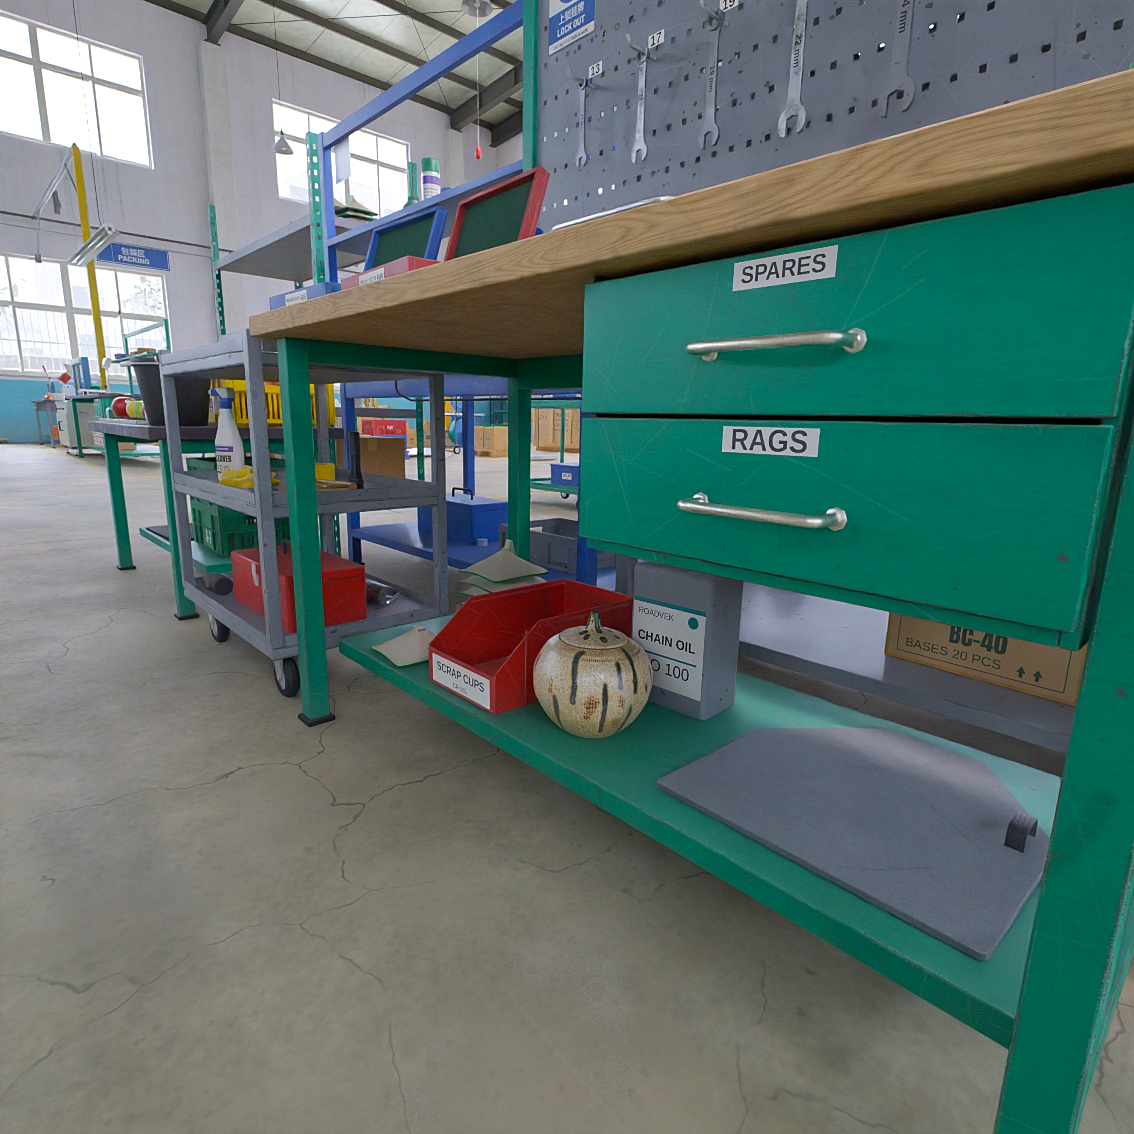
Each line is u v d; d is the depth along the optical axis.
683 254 0.600
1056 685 1.243
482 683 1.158
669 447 0.641
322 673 1.468
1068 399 0.413
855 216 0.481
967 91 0.969
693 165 1.312
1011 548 0.445
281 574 1.587
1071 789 0.447
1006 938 0.668
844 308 0.504
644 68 1.319
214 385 2.301
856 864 0.760
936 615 0.500
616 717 1.020
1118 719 0.424
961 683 1.331
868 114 1.069
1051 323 0.414
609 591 1.393
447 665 1.235
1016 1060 0.495
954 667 1.377
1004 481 0.443
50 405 12.582
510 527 1.794
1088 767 0.439
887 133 1.052
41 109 12.629
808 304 0.524
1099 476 0.407
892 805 0.880
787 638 1.589
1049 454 0.423
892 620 1.463
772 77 1.174
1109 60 0.854
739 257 0.562
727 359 0.583
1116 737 0.426
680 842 0.835
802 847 0.788
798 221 0.496
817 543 0.545
